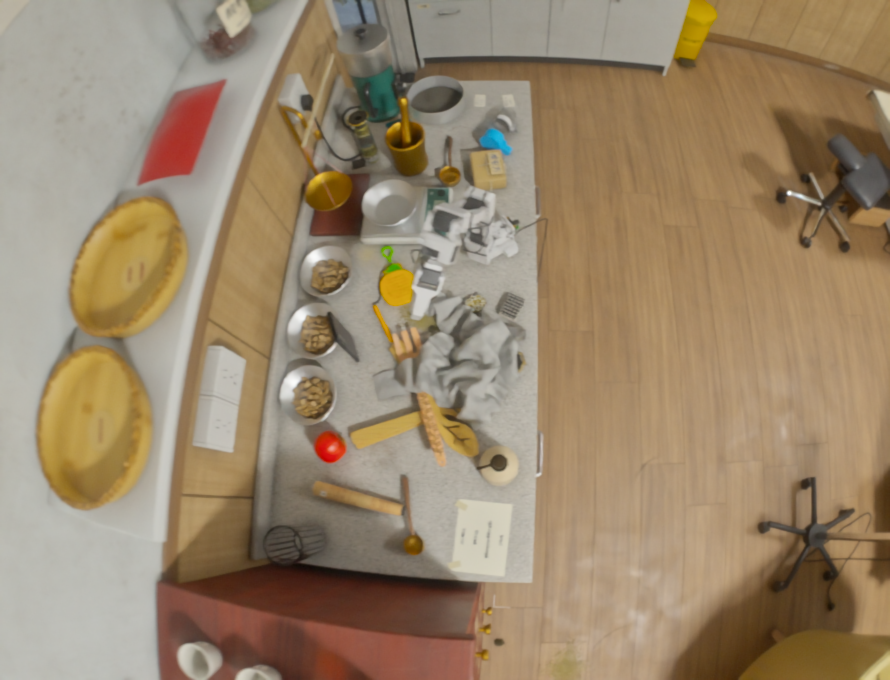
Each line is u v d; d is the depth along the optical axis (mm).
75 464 394
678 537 1611
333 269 1104
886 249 1929
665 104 2291
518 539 893
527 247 1099
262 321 958
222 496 785
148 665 493
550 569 1616
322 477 958
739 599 1496
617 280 1970
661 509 1654
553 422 1798
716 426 1737
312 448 980
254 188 889
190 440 695
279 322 1016
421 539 900
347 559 899
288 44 943
